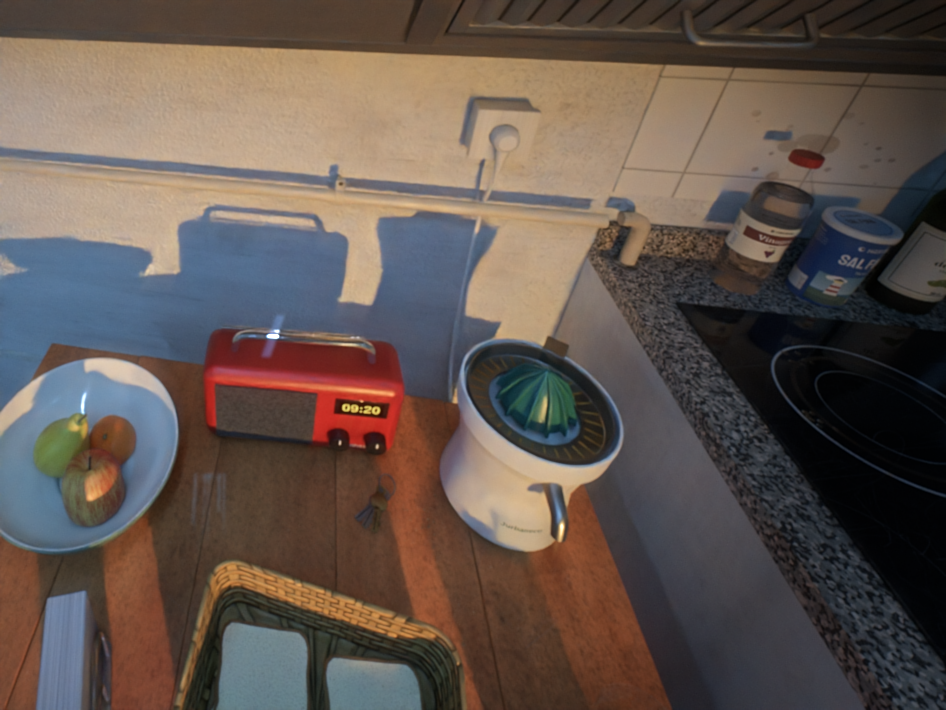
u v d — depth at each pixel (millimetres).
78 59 889
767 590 514
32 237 1114
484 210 820
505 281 944
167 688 534
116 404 770
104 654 554
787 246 724
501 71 769
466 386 621
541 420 568
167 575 617
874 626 443
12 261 1162
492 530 623
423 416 781
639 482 713
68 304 1196
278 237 992
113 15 580
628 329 761
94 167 939
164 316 1155
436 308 1003
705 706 578
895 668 421
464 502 644
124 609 590
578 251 887
